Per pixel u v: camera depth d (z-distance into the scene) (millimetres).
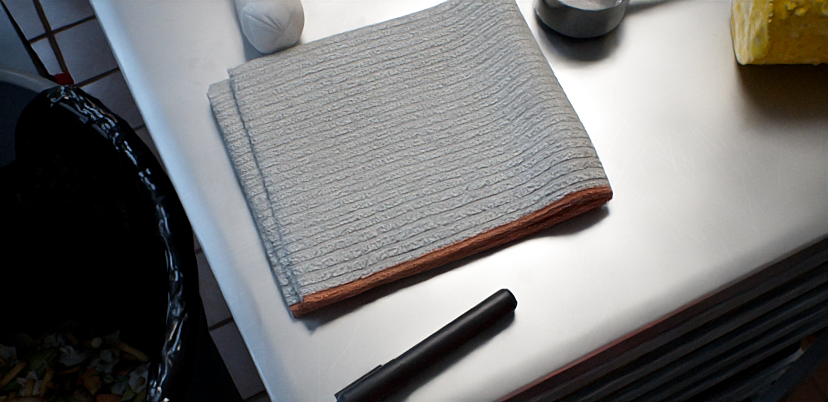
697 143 647
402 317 596
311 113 644
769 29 615
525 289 603
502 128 635
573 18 663
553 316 594
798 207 624
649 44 685
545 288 603
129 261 1077
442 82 654
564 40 688
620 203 628
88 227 1036
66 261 1125
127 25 702
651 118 657
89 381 1135
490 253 614
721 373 1078
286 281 598
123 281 1148
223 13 705
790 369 1241
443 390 575
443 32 670
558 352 584
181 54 689
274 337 592
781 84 667
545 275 607
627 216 624
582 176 605
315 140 635
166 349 721
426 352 568
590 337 588
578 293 601
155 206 778
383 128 639
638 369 815
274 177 621
